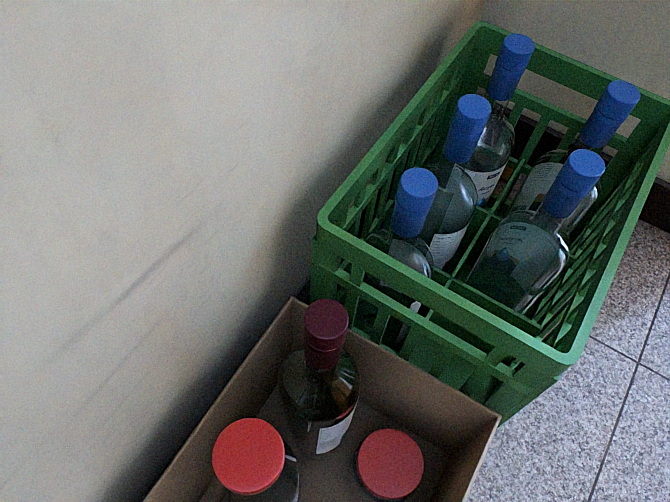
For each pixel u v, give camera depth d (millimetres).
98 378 337
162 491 452
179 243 340
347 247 454
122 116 240
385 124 601
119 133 244
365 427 634
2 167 200
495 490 611
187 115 281
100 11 203
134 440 436
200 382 502
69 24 194
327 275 513
